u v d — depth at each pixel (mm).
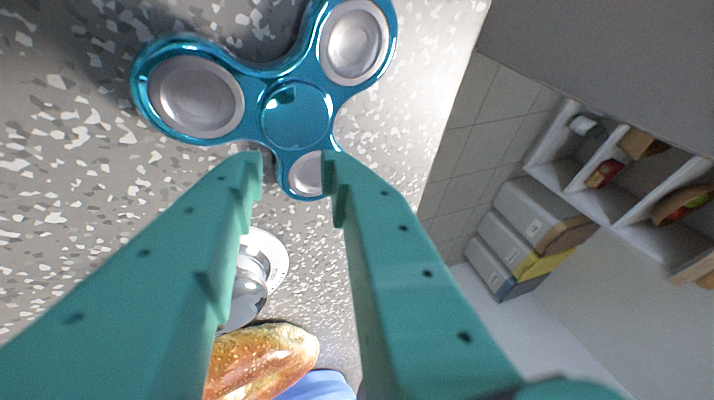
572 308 2143
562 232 1686
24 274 110
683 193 1311
